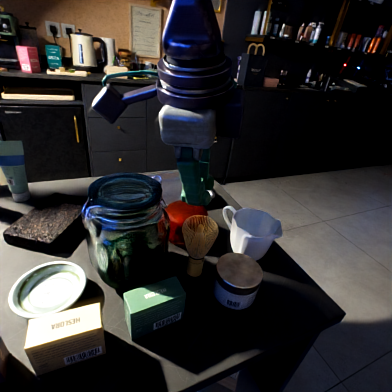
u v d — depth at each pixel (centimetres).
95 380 28.4
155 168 201.9
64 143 164.4
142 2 181.1
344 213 224.7
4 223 48.5
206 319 36.4
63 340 26.6
